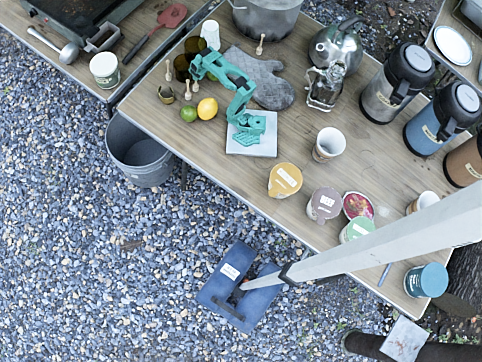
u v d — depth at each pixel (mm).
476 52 1507
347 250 500
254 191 1186
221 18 1379
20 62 2067
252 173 1203
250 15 1218
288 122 1270
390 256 395
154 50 1307
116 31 1252
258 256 1870
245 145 1195
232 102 1049
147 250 1823
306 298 1826
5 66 2046
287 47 1366
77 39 1212
